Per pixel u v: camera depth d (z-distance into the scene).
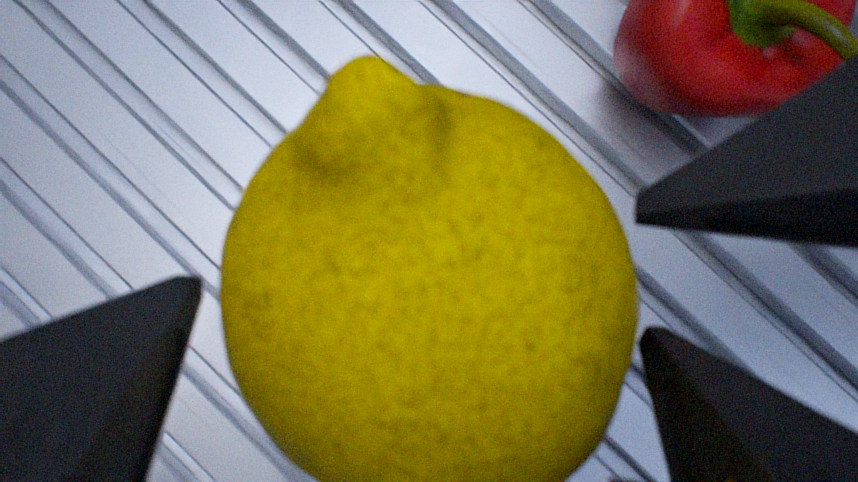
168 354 0.098
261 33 0.297
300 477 0.273
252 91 0.282
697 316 0.275
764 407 0.098
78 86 0.280
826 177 0.101
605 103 0.285
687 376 0.104
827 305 0.277
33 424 0.071
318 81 0.295
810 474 0.083
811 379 0.273
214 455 0.264
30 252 0.272
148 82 0.281
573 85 0.285
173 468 0.265
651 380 0.116
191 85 0.281
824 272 0.290
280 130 0.292
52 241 0.274
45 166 0.276
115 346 0.087
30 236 0.273
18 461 0.068
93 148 0.290
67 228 0.285
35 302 0.281
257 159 0.278
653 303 0.287
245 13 0.298
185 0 0.286
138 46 0.283
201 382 0.273
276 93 0.282
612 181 0.281
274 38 0.297
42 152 0.277
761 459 0.085
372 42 0.298
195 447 0.265
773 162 0.107
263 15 0.287
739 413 0.095
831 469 0.085
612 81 0.298
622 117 0.284
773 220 0.113
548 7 0.293
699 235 0.283
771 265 0.278
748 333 0.275
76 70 0.281
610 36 0.288
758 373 0.273
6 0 0.284
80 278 0.271
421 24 0.287
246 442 0.265
